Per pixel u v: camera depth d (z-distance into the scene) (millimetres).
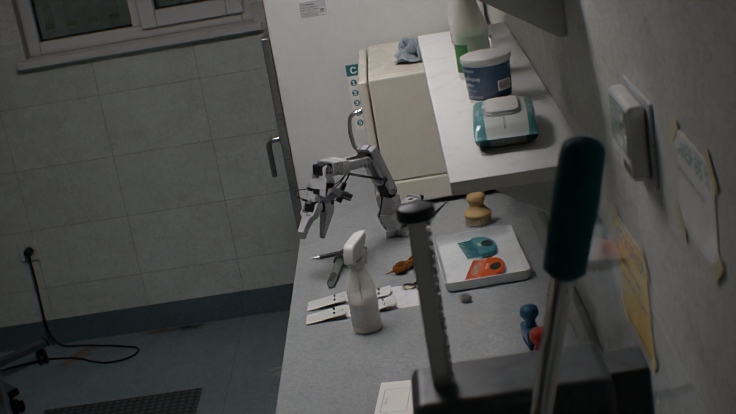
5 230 4918
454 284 2645
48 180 4853
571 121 2053
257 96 4749
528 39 2543
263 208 4892
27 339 5063
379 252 2959
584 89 1841
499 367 1124
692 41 1104
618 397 1093
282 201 4883
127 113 4768
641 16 1320
